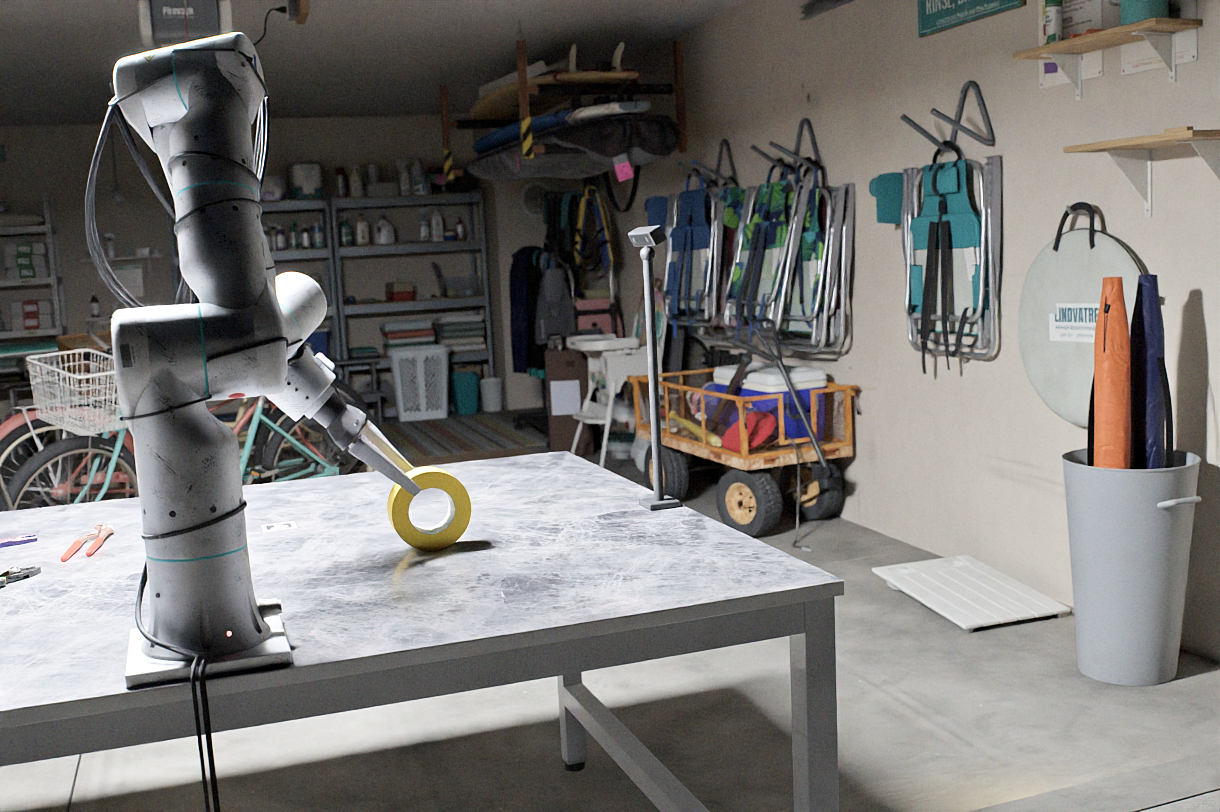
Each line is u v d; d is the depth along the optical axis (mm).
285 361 1469
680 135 5913
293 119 9673
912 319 4672
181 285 1611
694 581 1739
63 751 1385
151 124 1601
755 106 5914
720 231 6113
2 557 2097
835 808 1754
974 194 4317
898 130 4742
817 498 5382
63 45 5996
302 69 7260
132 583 1881
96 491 5281
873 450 5156
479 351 9924
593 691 3491
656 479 2236
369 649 1508
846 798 2734
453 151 10115
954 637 3781
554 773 2952
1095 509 3248
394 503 1968
